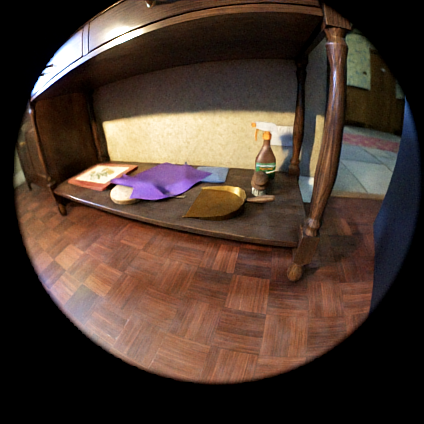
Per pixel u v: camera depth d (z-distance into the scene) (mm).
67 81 449
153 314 373
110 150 1056
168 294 435
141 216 505
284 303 391
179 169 808
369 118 3048
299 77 550
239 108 735
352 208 732
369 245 509
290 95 651
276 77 635
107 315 345
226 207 530
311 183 773
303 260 392
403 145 387
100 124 988
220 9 220
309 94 625
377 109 2896
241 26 278
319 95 613
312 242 361
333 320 309
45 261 462
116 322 332
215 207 533
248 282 467
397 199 384
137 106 862
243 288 450
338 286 400
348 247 528
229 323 356
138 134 938
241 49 458
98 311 349
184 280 481
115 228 694
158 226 713
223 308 397
